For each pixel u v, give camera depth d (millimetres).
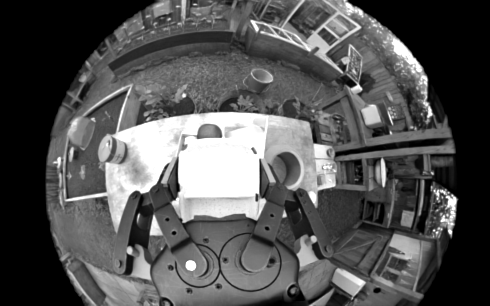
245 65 1143
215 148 113
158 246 943
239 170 122
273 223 62
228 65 1075
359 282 1136
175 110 643
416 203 703
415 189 749
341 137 1173
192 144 93
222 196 110
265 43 879
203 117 392
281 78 1308
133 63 454
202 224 59
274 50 1019
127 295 597
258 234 56
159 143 346
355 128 687
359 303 1272
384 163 630
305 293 1679
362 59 895
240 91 762
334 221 1697
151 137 333
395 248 988
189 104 665
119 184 290
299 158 385
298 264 52
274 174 109
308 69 1365
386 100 1008
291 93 1359
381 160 634
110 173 268
